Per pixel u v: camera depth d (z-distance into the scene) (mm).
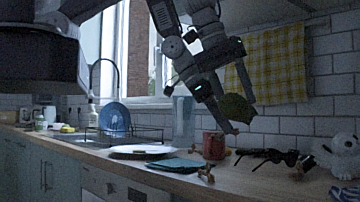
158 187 771
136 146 1229
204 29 664
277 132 1176
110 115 1621
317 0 958
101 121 1571
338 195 478
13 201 2351
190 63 781
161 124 1776
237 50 641
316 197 535
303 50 1035
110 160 981
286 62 1095
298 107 1109
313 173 758
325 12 1034
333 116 1002
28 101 4087
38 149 1746
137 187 871
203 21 667
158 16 804
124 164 909
